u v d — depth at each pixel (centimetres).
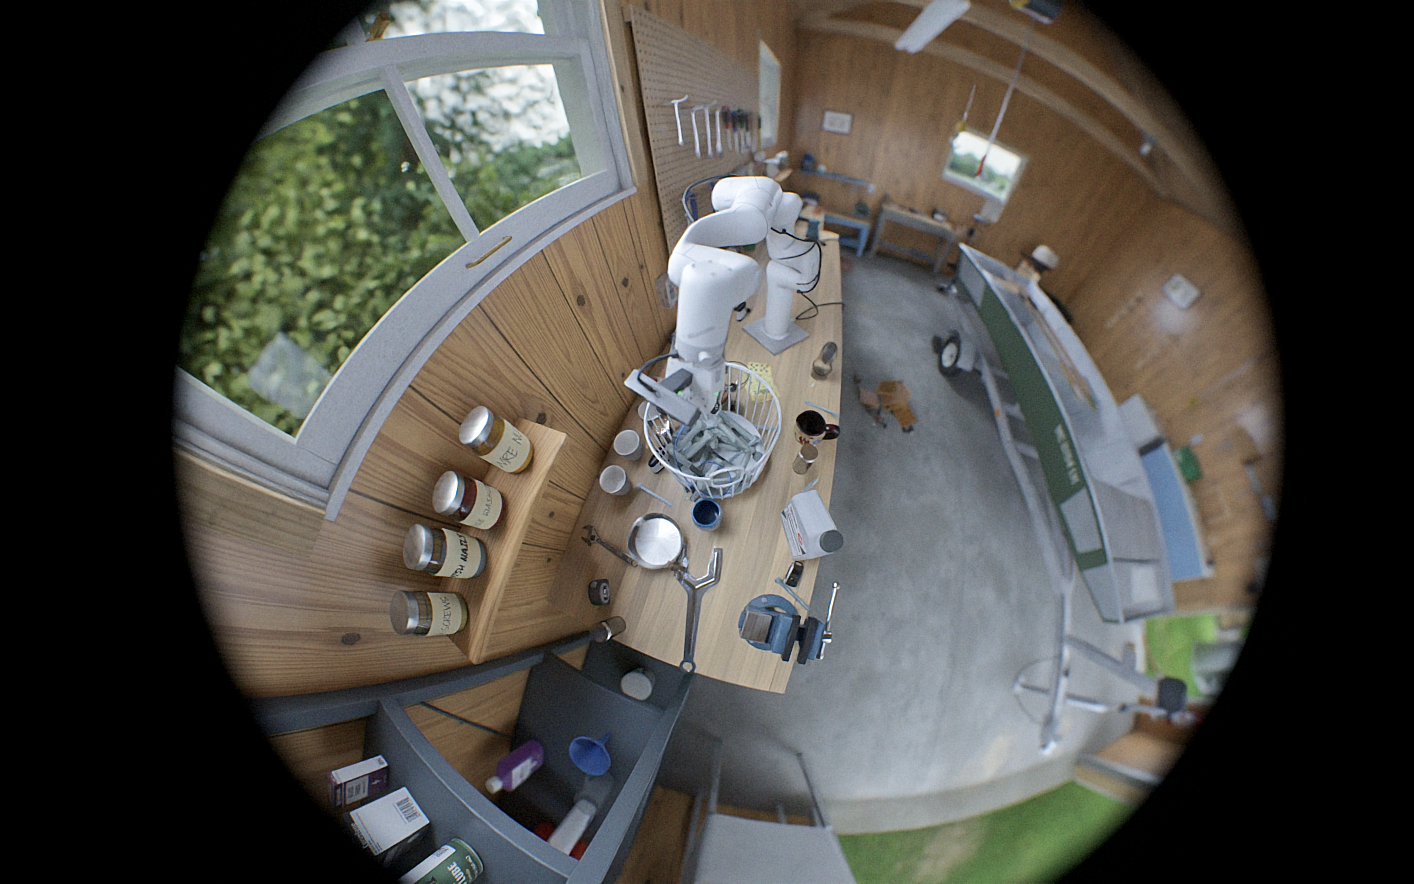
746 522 69.0
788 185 296.3
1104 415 91.7
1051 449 93.0
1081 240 142.2
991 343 238.0
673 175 60.8
